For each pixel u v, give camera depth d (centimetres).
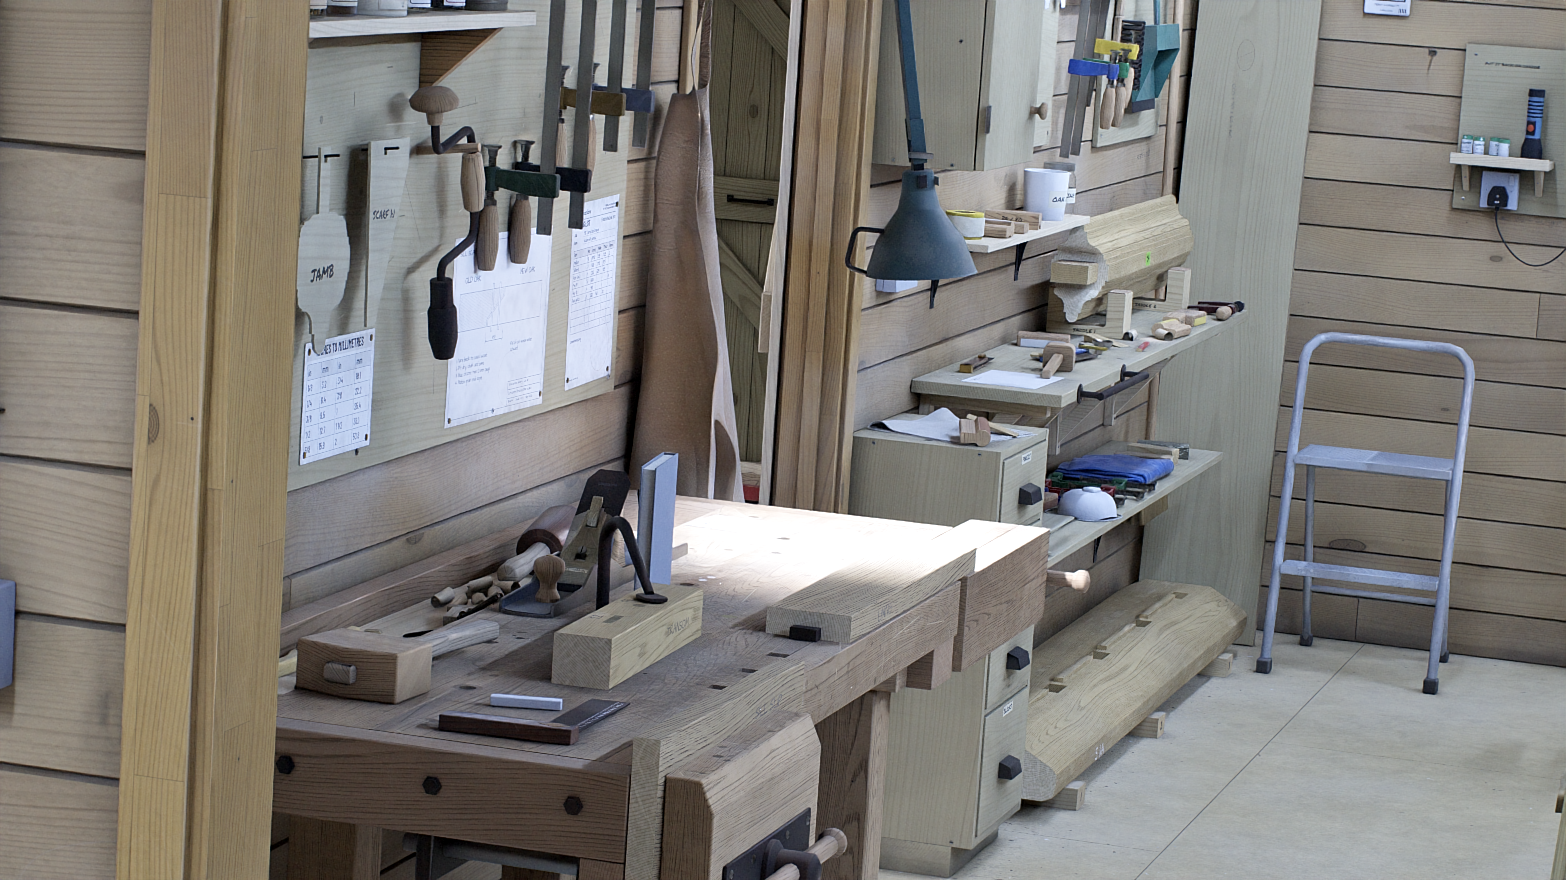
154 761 282.4
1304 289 972.1
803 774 439.4
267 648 289.5
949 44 705.1
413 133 505.9
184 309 277.5
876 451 718.2
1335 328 970.9
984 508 713.2
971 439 715.0
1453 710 903.9
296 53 283.4
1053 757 774.4
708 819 409.6
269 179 281.3
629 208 593.5
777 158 1014.8
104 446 282.5
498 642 473.1
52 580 285.0
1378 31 959.2
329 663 436.4
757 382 1023.6
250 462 283.3
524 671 457.5
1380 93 960.8
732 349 1024.6
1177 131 969.8
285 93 282.4
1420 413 967.0
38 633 285.9
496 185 528.0
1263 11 964.1
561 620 489.0
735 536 557.6
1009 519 720.7
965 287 789.1
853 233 547.0
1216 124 967.3
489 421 542.1
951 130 706.8
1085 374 781.8
